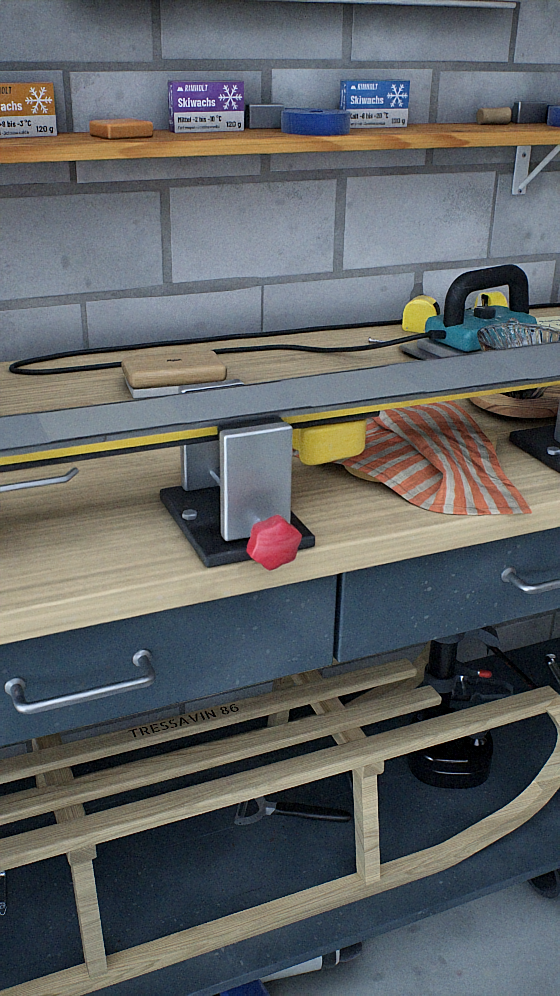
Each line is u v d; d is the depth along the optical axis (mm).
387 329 1410
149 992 1141
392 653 1794
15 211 1198
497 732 1575
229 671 887
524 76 1395
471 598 972
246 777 1145
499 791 1454
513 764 1507
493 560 962
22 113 1111
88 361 1256
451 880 1300
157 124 1220
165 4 1163
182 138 1136
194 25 1187
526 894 1549
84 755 1182
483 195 1453
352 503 903
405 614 945
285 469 791
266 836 1366
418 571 927
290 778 1147
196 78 1215
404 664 1359
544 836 1374
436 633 974
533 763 1510
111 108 1190
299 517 876
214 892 1276
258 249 1348
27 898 1260
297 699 1286
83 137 1130
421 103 1350
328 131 1190
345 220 1382
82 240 1246
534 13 1359
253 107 1229
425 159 1391
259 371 1233
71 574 780
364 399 825
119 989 1144
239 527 797
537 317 1484
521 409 1074
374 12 1268
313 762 1171
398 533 853
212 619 853
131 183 1240
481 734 1462
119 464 971
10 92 1095
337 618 922
